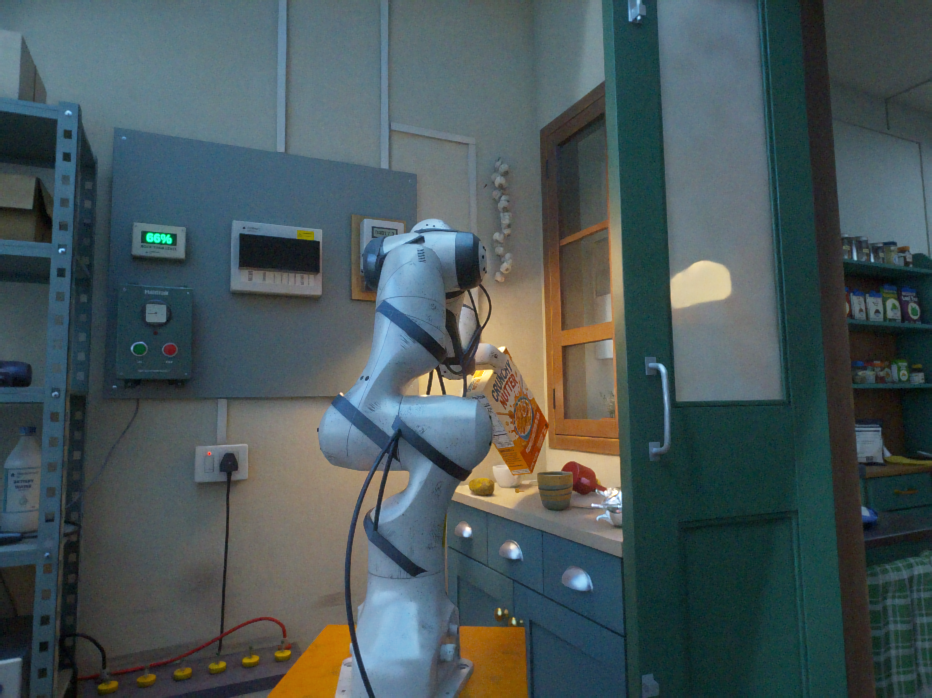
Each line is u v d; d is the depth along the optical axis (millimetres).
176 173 1706
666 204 1123
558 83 2145
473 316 1416
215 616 1662
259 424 1756
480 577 1679
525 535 1467
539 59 2266
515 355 2140
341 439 848
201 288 1706
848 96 3120
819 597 1156
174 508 1643
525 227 2207
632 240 1084
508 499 1655
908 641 1390
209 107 1777
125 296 1548
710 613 1080
